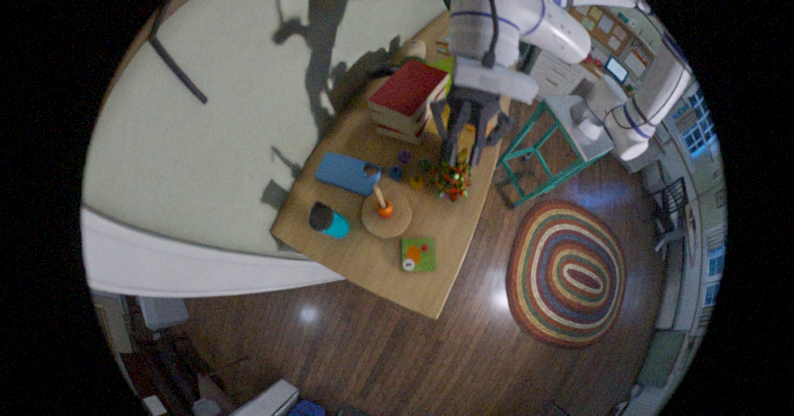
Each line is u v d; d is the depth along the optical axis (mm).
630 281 1132
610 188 1388
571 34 136
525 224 1318
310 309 1207
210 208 239
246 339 1124
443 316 1191
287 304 1213
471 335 1151
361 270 402
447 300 1216
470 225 420
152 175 108
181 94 106
